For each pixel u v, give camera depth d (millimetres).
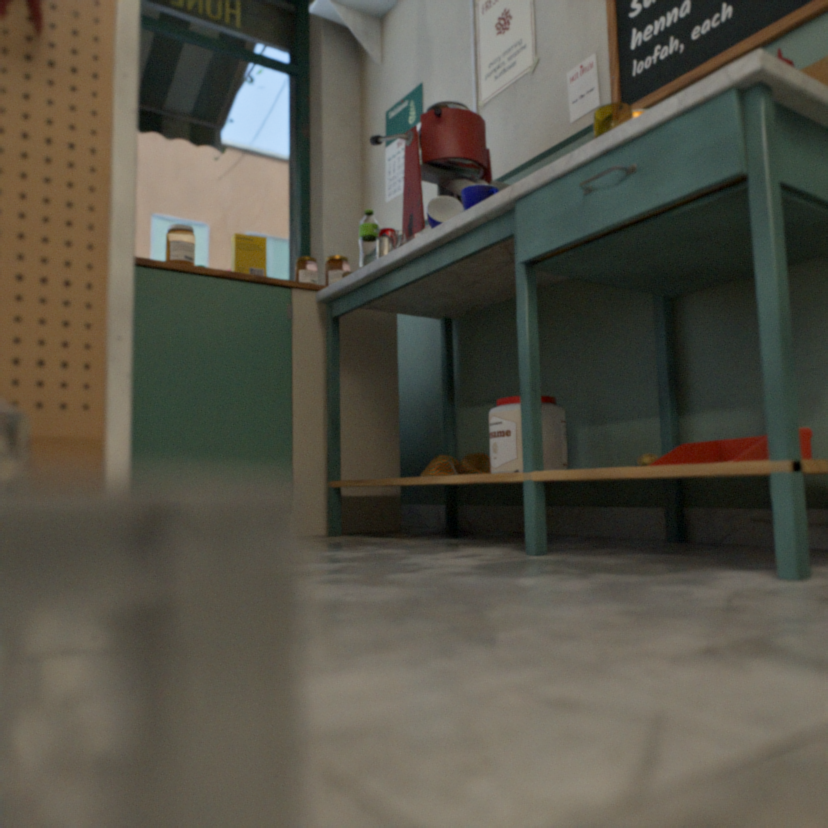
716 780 358
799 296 1612
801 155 1235
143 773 168
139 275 2155
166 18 4250
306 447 2399
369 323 2585
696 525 1803
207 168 14690
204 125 4979
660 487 1903
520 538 2063
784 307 1111
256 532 218
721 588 1006
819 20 1600
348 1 3162
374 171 3280
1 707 135
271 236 15283
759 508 1670
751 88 1153
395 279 2066
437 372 2792
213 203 14685
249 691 209
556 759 389
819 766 373
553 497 2234
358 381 2535
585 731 433
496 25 2566
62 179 889
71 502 152
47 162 882
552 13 2329
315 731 444
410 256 1969
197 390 2217
